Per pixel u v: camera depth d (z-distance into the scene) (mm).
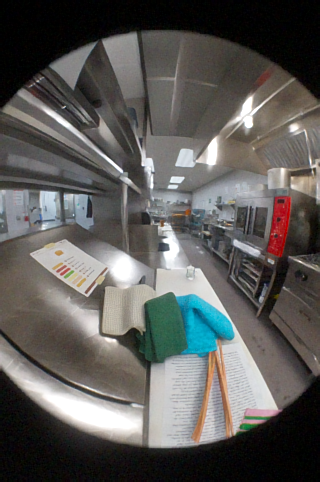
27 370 61
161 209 8582
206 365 206
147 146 2211
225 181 3743
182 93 777
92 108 385
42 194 3947
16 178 286
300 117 557
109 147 957
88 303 264
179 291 497
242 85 362
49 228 392
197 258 3192
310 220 889
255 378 143
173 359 228
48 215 4190
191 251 3723
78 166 357
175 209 8605
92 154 261
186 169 3674
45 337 133
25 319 128
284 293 889
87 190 902
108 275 402
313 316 499
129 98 918
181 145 2139
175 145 2153
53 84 144
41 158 225
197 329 269
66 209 4131
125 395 121
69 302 231
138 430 59
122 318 262
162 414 102
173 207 8568
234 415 75
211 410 100
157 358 201
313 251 991
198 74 516
